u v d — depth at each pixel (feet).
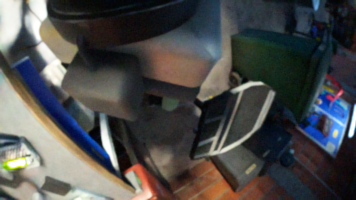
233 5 4.005
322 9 8.897
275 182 5.761
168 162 6.708
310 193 4.310
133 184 1.804
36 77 0.921
